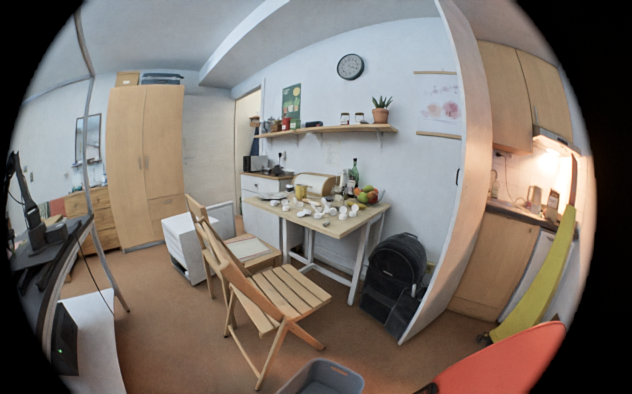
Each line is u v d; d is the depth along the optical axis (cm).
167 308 98.4
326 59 131.5
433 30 62.5
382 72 102.9
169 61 155.1
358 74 113.6
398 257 89.2
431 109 86.9
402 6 58.9
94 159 131.0
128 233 151.9
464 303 86.5
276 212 99.6
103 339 35.4
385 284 98.4
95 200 120.7
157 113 151.5
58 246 20.4
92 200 117.3
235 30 124.1
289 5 78.2
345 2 70.5
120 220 142.7
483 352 18.9
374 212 100.6
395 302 92.6
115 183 132.6
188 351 70.4
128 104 121.0
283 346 86.3
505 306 59.3
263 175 167.4
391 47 90.6
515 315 36.3
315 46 134.9
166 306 99.9
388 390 51.4
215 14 93.4
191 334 83.3
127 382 29.9
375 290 105.3
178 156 185.2
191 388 47.6
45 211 62.4
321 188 132.9
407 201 113.1
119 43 67.9
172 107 162.6
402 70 92.2
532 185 64.3
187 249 120.6
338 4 74.0
